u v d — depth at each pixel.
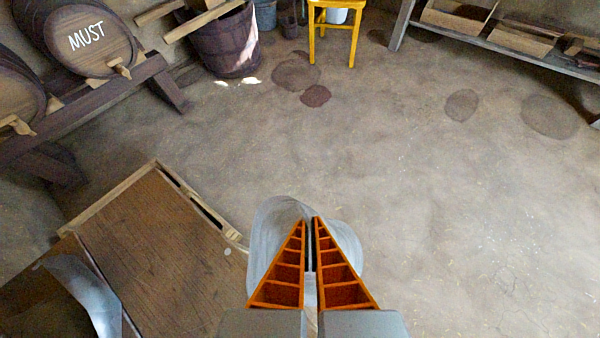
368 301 0.072
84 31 0.951
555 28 1.354
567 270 0.955
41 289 0.294
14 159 1.021
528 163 1.229
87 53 0.995
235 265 0.298
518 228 1.054
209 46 1.460
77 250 0.318
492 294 0.923
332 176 1.242
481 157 1.262
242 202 1.186
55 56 0.917
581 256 0.981
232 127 1.463
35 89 0.915
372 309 0.070
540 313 0.883
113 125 1.522
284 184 1.230
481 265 0.980
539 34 1.424
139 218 0.339
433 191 1.169
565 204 1.102
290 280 0.088
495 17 1.685
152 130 1.482
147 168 1.126
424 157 1.279
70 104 1.073
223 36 1.409
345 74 1.688
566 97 1.467
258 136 1.414
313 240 0.106
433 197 1.152
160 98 1.642
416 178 1.212
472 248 1.018
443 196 1.152
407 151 1.305
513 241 1.025
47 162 1.119
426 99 1.515
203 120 1.508
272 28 2.053
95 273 0.301
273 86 1.654
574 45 1.311
